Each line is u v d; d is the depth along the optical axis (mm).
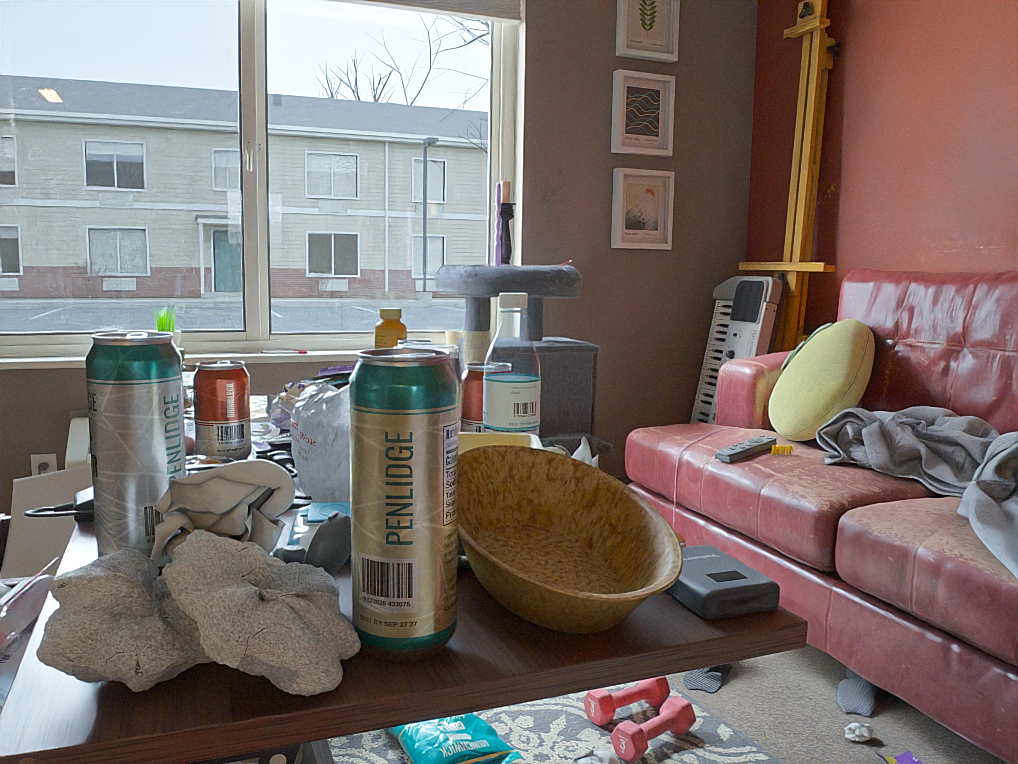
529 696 489
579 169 2905
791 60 2923
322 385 744
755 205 3150
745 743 1475
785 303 2832
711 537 1923
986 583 1233
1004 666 1235
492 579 544
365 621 491
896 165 2507
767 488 1727
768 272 3097
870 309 2199
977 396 1864
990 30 2177
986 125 2208
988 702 1246
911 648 1388
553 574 597
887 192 2546
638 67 2933
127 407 564
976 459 1652
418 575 481
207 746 422
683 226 3094
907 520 1434
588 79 2869
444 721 1442
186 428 1052
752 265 2920
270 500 570
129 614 465
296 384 1139
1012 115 2133
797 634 561
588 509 638
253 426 1147
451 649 515
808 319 2905
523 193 2841
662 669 523
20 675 464
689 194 3084
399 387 463
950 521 1411
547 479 657
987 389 1845
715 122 3082
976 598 1245
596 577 599
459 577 637
